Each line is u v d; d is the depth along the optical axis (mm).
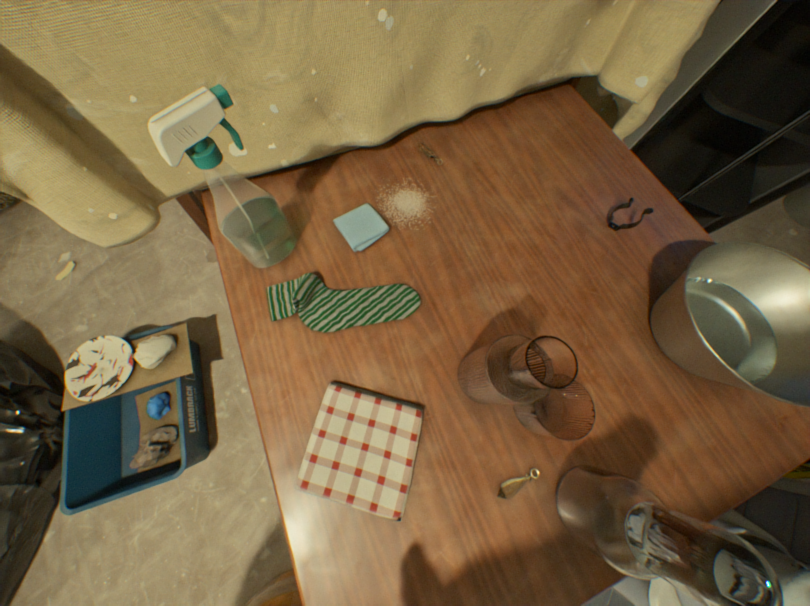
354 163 622
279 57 403
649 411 459
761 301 473
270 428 437
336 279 526
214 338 1241
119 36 330
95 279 1322
